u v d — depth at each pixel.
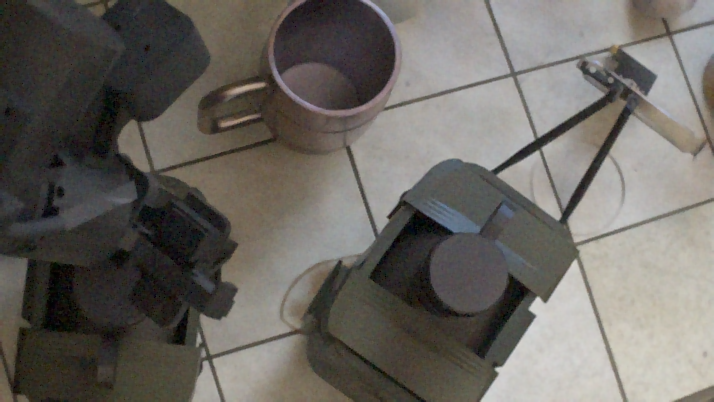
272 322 0.886
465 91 0.945
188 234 0.531
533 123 0.949
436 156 0.930
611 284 0.930
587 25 0.973
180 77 0.512
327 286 0.776
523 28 0.964
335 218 0.909
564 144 0.949
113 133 0.513
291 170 0.912
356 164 0.920
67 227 0.491
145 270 0.547
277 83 0.781
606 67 0.915
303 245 0.901
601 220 0.940
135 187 0.534
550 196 0.937
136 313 0.646
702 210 0.955
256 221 0.900
